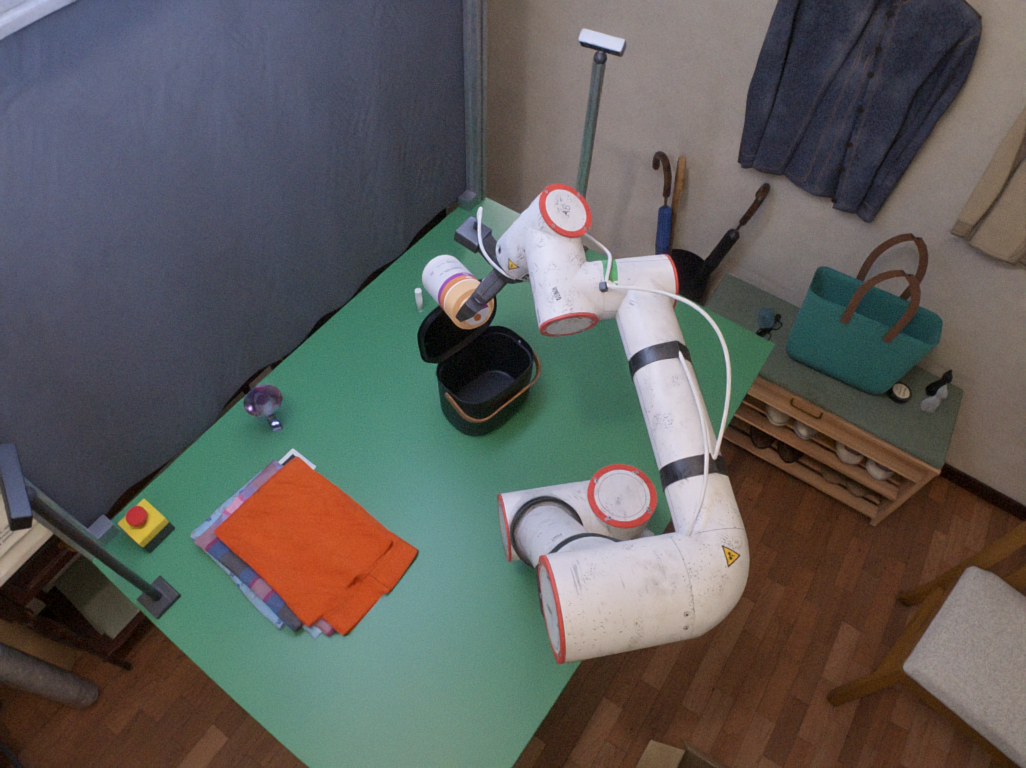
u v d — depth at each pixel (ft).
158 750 6.000
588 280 2.794
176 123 3.230
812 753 6.146
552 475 4.496
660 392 2.606
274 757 6.030
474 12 4.520
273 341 4.793
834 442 7.426
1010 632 5.160
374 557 4.074
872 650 6.710
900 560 7.276
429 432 4.655
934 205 5.742
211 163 3.527
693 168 7.001
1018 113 4.790
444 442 4.614
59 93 2.672
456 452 4.574
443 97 5.037
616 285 2.802
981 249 5.535
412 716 3.631
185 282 3.875
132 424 4.012
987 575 5.535
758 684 6.519
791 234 6.871
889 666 5.491
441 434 4.649
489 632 3.906
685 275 7.988
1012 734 4.765
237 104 3.495
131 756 5.952
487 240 3.291
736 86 6.073
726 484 2.450
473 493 4.407
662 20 6.015
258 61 3.475
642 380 2.681
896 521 7.547
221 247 3.937
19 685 5.089
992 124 4.971
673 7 5.864
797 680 6.541
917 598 6.561
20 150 2.632
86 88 2.764
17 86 2.491
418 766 3.487
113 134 2.996
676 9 5.862
